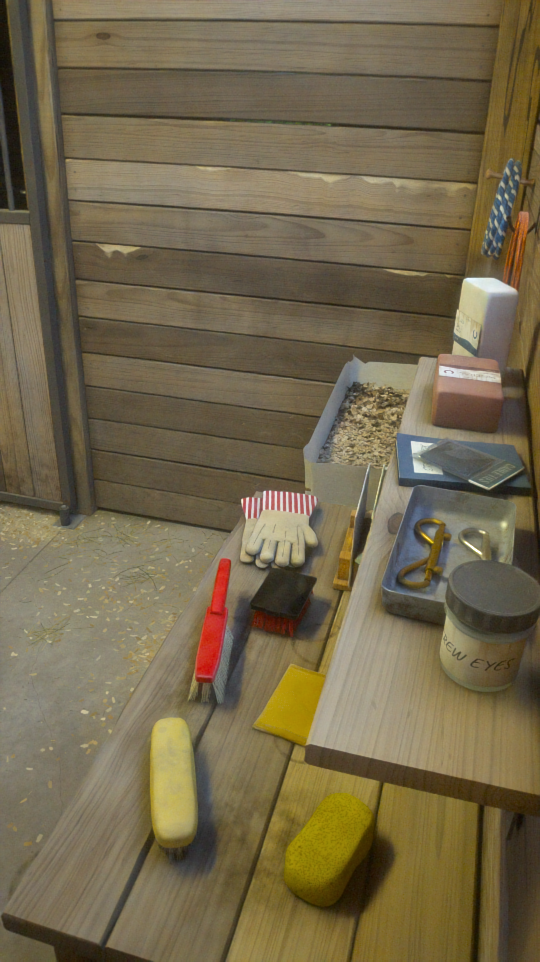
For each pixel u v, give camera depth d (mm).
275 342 2617
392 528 854
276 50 2186
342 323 2520
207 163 2392
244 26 2178
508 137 2087
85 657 2394
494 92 2044
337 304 2498
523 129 2067
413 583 743
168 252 2570
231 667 1160
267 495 1572
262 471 2878
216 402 2793
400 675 643
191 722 1055
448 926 802
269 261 2490
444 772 552
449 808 939
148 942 778
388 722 595
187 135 2367
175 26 2227
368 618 710
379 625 702
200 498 3015
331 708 607
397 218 2319
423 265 2362
